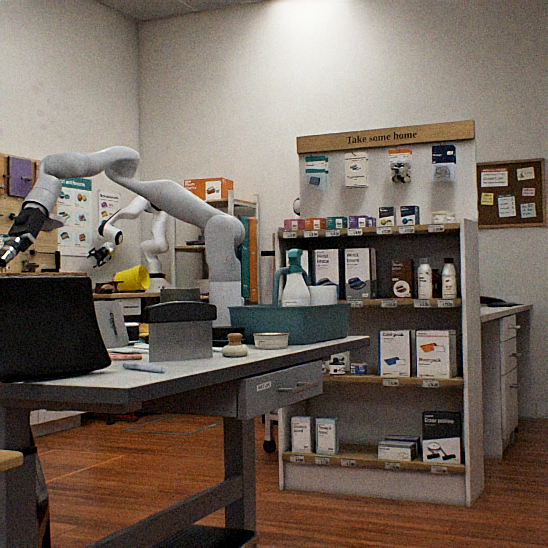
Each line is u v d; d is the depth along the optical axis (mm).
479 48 5496
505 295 5397
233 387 1590
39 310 1356
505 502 3287
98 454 4386
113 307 1542
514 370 4412
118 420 5492
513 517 3075
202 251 6309
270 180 6121
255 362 1628
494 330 4109
